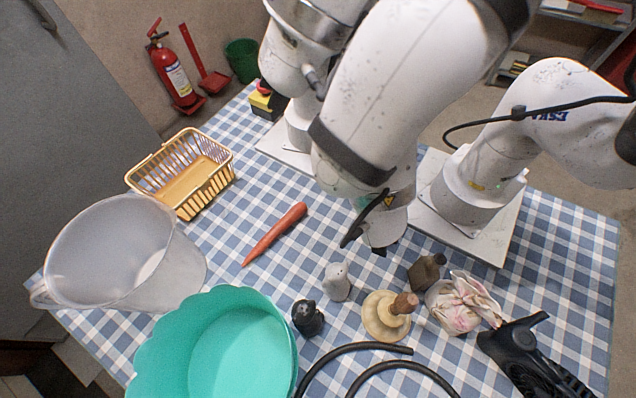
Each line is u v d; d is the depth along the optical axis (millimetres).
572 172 287
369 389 390
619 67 1469
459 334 422
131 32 1393
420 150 614
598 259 474
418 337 422
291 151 609
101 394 1069
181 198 567
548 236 499
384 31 151
